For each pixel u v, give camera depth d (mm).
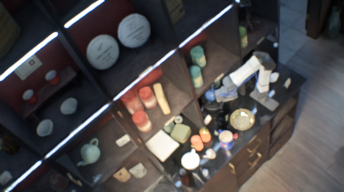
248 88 2034
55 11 936
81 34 1270
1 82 1128
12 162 1146
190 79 1504
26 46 863
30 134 1196
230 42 1671
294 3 3622
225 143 1745
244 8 1789
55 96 1304
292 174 2424
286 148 2577
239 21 1886
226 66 1697
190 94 1612
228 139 1843
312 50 3123
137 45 1323
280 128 2406
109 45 1261
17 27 902
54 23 892
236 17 1472
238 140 1830
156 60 1271
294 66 3063
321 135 2550
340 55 2989
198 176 1760
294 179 2394
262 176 2488
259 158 2274
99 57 1250
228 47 1729
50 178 1548
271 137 2382
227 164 1851
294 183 2375
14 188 1471
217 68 1705
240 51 1674
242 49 1742
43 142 1166
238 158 1928
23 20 968
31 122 1250
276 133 2390
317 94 2800
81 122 1178
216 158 1799
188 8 1426
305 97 2818
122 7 1333
